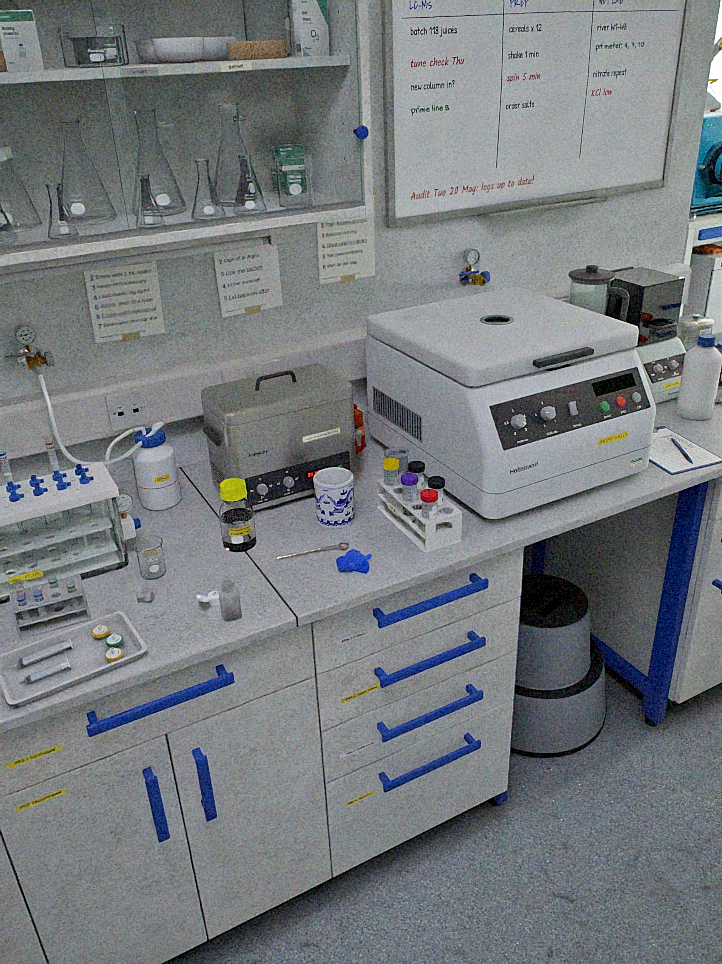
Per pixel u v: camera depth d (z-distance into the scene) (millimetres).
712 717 2415
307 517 1768
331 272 1991
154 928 1656
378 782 1809
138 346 1839
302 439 1754
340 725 1675
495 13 1909
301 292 1976
